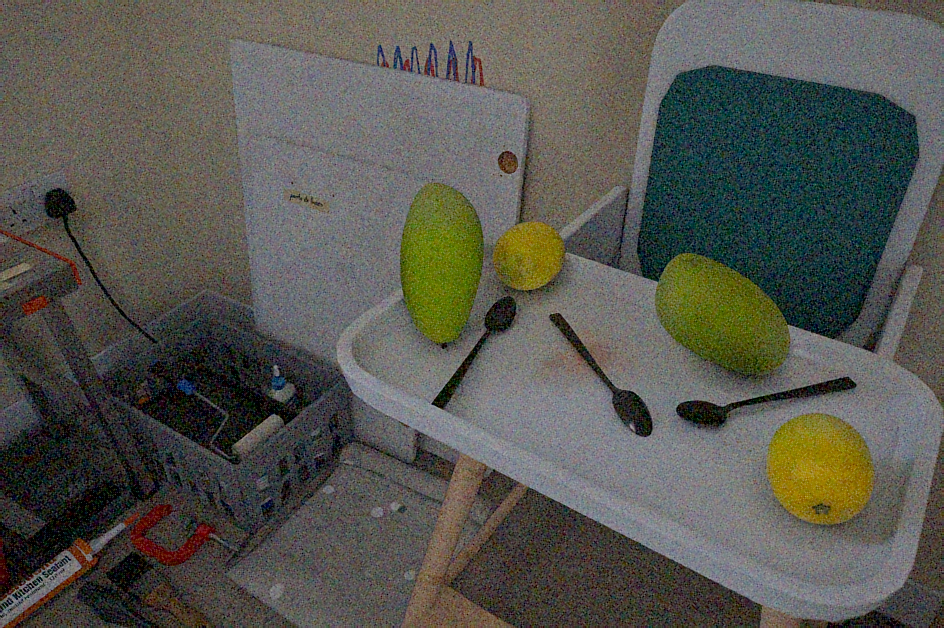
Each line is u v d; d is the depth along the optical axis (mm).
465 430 500
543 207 1132
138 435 1396
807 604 398
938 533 1046
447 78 1110
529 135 1084
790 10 701
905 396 547
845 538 448
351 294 1335
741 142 775
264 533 1281
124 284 1554
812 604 396
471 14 1038
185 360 1518
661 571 1223
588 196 1081
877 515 462
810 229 776
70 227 1409
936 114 673
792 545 443
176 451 1277
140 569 1201
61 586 1158
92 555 1240
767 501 471
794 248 796
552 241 647
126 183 1484
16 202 1296
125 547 1254
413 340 610
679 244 873
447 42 1081
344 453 1397
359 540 1260
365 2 1123
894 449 510
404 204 1201
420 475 1336
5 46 1212
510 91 1065
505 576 1212
